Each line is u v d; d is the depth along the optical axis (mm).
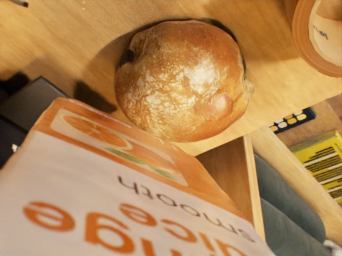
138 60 291
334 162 1132
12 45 320
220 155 449
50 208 66
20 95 313
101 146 121
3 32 311
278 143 545
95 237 63
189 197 114
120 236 68
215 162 448
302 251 537
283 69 337
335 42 283
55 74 342
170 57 276
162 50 280
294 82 347
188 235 84
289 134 1083
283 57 327
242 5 292
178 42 278
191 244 80
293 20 245
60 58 330
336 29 294
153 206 92
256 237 112
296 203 578
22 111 326
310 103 366
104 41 317
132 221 77
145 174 115
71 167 91
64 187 77
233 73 289
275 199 546
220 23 304
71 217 66
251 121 385
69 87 353
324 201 644
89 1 291
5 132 325
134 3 292
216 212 113
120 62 312
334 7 293
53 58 330
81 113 158
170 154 165
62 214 66
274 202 548
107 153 117
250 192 399
